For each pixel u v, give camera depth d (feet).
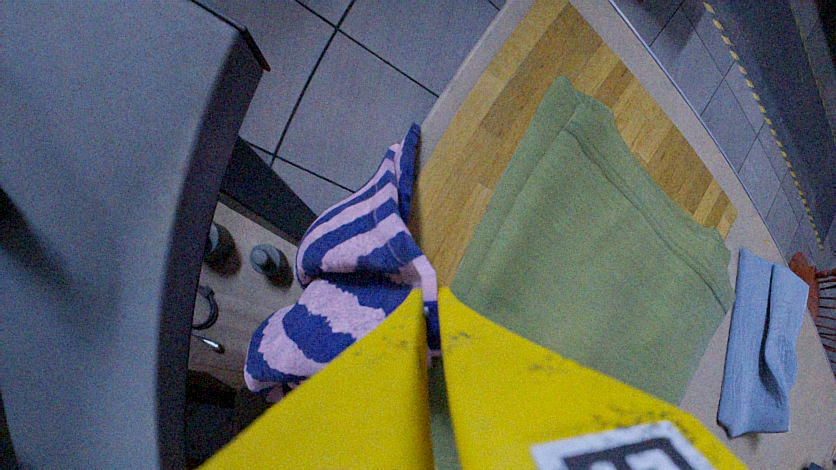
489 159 0.362
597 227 0.501
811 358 1.506
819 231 5.604
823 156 4.558
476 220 0.407
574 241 0.488
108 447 0.191
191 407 0.760
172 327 0.230
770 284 0.984
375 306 0.272
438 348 0.262
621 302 0.609
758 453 1.523
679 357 0.802
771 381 1.154
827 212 5.501
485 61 0.270
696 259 0.678
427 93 1.344
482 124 0.323
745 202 0.760
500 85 0.299
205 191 0.197
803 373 1.508
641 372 0.743
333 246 0.231
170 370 0.248
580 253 0.504
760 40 2.491
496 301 0.452
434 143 0.306
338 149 1.211
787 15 2.413
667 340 0.738
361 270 0.279
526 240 0.428
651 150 0.514
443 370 0.458
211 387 0.722
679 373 0.830
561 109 0.354
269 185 0.369
